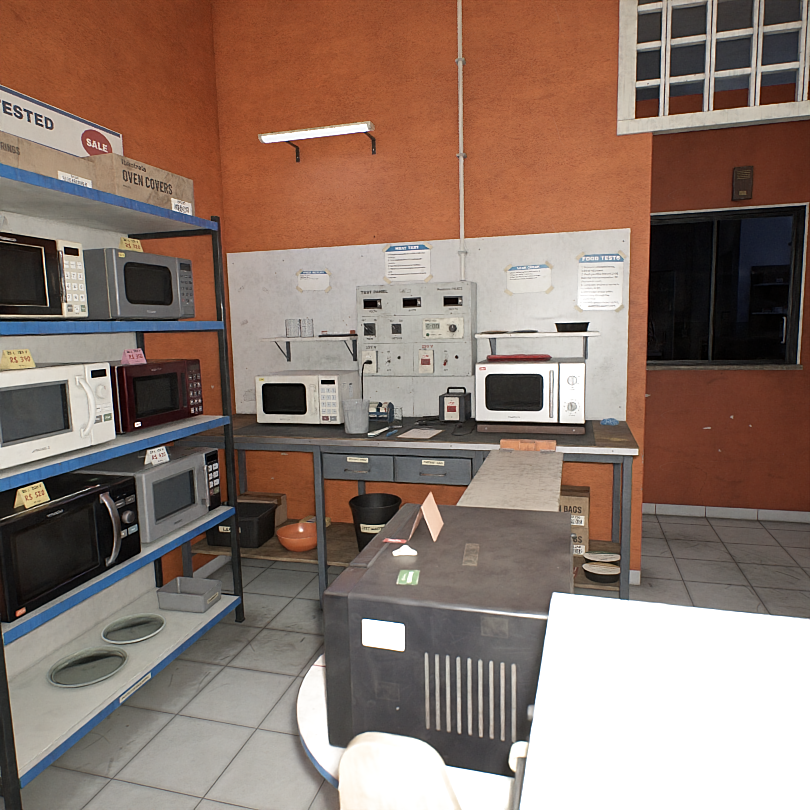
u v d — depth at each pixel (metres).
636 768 0.363
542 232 3.056
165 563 3.044
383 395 3.379
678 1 2.751
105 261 2.164
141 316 2.287
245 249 3.507
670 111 3.934
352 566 0.977
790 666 0.464
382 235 3.279
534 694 0.810
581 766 0.366
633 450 2.422
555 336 2.863
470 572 0.931
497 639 0.814
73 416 1.922
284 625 2.812
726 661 0.473
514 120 3.022
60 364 1.978
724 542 3.711
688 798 0.339
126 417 2.234
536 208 3.048
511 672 0.814
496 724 0.830
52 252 1.893
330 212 3.341
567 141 2.969
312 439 2.797
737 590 3.058
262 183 3.426
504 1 2.964
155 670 2.259
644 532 3.918
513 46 2.979
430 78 3.105
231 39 3.365
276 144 3.374
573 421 2.679
